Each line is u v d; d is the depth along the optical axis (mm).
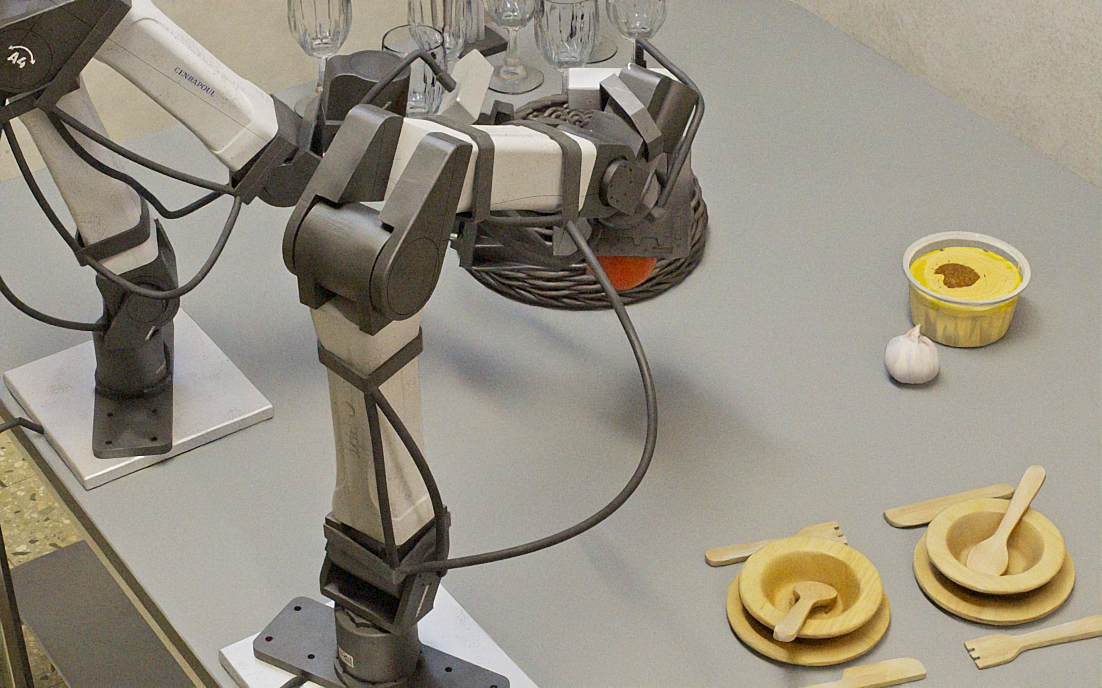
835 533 1829
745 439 1942
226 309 2108
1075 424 1957
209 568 1805
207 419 1944
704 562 1810
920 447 1931
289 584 1789
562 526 1848
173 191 2282
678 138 1717
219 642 1733
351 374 1489
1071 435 1944
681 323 2086
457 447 1935
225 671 1706
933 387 2003
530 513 1862
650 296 2123
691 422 1962
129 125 3150
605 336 2069
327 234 1452
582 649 1727
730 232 2214
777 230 2217
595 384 2009
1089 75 2429
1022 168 2315
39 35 1716
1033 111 2527
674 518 1855
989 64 2563
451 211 1462
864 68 2492
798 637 1719
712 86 2458
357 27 3308
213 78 1796
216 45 3172
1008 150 2345
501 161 1530
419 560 1597
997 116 2583
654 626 1748
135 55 1766
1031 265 2165
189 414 1950
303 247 1461
